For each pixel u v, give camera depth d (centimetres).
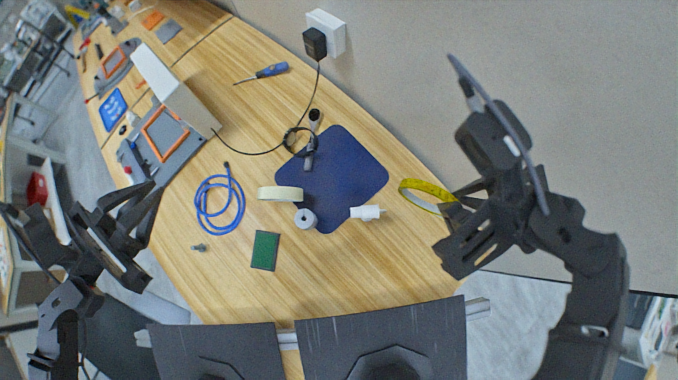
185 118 45.4
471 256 20.6
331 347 49.2
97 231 19.1
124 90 60.3
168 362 49.2
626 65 8.8
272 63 59.0
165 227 56.3
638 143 12.3
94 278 18.8
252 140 57.4
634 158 13.7
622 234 20.3
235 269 55.3
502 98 25.9
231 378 48.0
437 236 55.0
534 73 19.0
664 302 61.3
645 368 53.8
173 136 56.4
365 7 29.5
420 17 24.7
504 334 139.2
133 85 60.2
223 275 55.2
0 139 66.4
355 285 54.6
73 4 142.4
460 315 49.1
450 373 48.2
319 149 56.5
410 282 54.4
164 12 63.1
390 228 55.3
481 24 19.3
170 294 144.6
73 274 15.5
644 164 12.7
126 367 82.6
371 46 37.5
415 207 55.6
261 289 54.9
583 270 10.5
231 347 49.4
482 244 22.3
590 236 10.5
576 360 8.1
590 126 17.1
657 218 13.5
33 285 98.0
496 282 141.8
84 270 17.0
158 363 49.2
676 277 12.1
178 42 61.0
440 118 40.3
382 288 54.5
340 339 49.3
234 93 58.5
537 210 15.0
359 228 55.5
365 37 36.3
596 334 135.8
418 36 28.1
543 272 45.5
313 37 37.9
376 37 34.5
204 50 60.2
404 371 44.9
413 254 54.9
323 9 36.2
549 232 13.6
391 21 28.9
